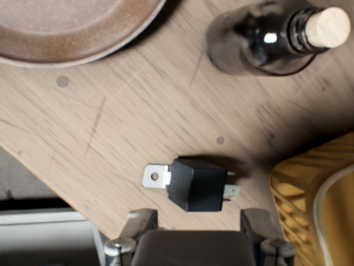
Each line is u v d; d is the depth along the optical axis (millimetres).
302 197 289
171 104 257
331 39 167
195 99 261
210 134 267
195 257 75
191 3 253
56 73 236
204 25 257
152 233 86
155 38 249
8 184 925
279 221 276
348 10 285
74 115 242
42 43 222
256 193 283
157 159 259
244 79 269
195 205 238
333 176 199
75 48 223
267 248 145
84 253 835
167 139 260
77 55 218
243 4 262
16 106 232
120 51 244
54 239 814
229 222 280
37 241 806
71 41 226
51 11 226
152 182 258
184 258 74
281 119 281
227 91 267
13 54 210
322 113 289
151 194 261
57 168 243
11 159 920
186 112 261
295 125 284
